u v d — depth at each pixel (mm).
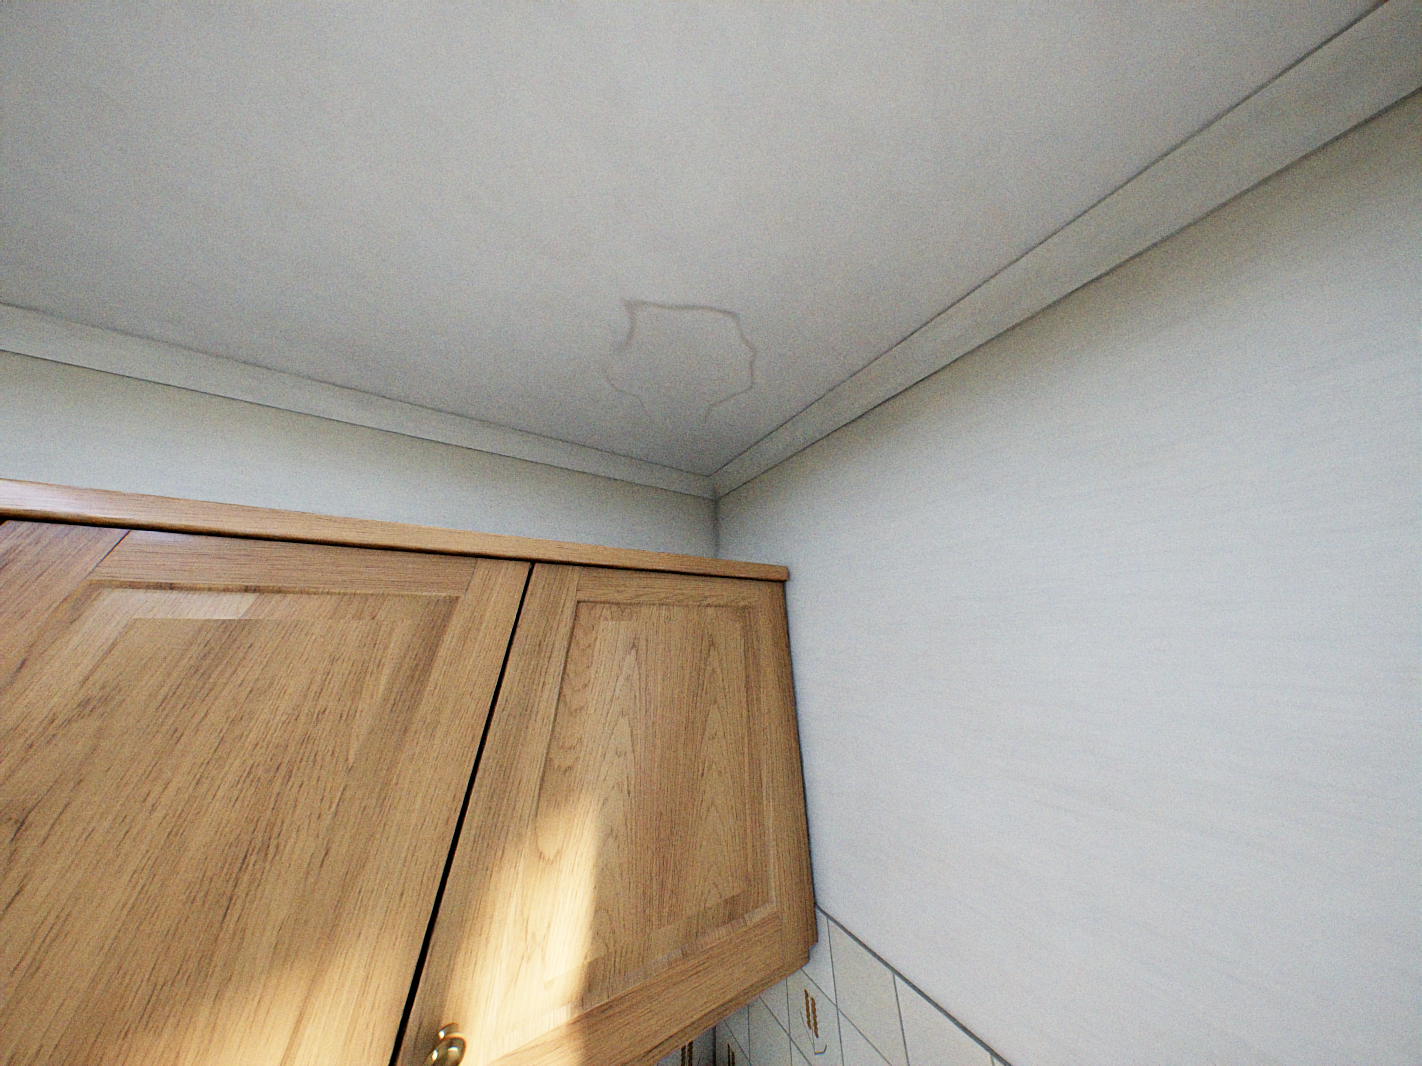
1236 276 362
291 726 363
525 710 466
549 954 386
